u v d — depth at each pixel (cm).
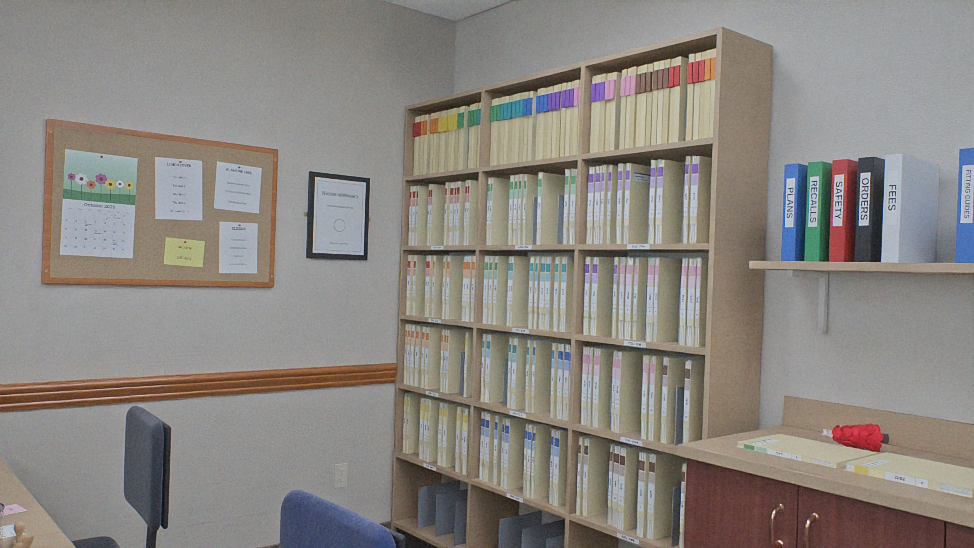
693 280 267.5
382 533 143.4
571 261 315.6
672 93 277.7
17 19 293.9
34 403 299.2
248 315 352.7
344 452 385.2
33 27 297.2
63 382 304.6
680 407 274.5
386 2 393.7
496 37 395.0
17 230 295.6
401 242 399.6
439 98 377.4
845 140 257.8
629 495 289.5
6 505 205.3
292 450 367.9
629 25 329.0
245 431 353.3
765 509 213.6
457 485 404.8
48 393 301.0
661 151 279.8
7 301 294.1
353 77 383.0
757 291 275.0
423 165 392.8
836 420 254.7
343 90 379.8
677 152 280.8
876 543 191.1
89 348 312.1
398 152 400.3
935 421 232.1
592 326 303.6
